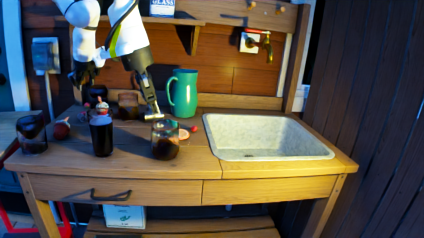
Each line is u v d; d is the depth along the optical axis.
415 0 0.514
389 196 0.610
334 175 0.710
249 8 0.953
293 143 0.994
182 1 0.915
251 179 0.662
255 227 1.210
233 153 1.029
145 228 1.131
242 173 0.614
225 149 1.059
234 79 1.129
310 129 0.948
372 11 0.689
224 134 1.047
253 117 1.042
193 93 0.920
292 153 0.993
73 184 0.586
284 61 1.105
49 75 0.991
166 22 0.814
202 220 1.230
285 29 1.015
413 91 0.547
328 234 0.889
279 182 0.683
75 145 0.645
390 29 0.619
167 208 1.293
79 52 0.663
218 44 1.056
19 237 0.885
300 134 0.946
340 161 0.697
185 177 0.594
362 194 0.729
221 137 1.050
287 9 0.981
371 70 0.714
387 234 0.592
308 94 1.127
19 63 0.917
